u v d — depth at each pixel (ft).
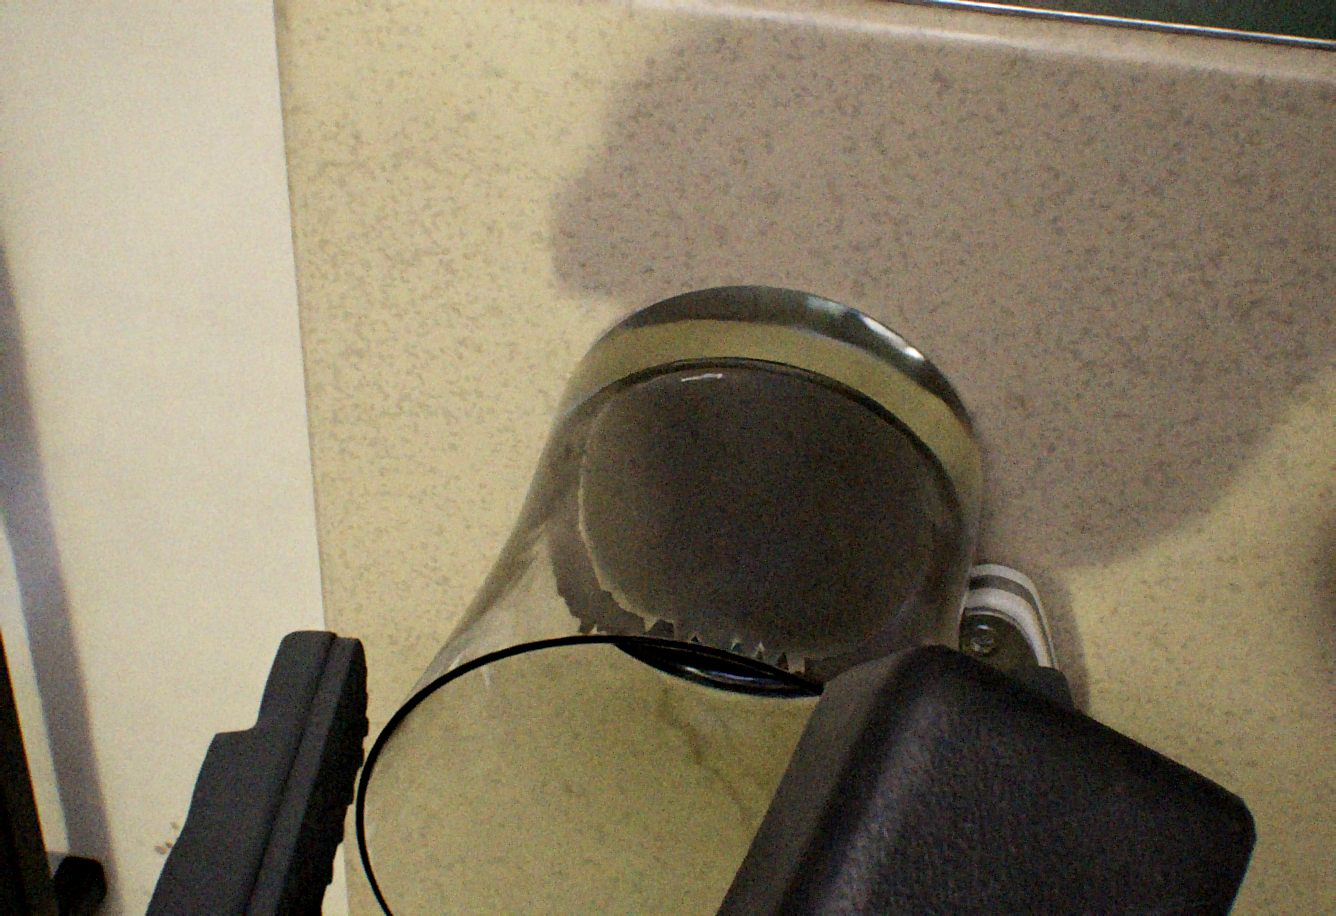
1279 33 0.995
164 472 1.383
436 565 1.265
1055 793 0.398
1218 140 1.016
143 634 1.475
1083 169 1.037
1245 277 1.056
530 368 1.167
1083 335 1.093
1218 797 0.405
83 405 1.362
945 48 1.013
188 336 1.314
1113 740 0.404
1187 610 1.185
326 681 0.907
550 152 1.085
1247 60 0.994
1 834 1.444
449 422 1.199
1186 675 1.213
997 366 1.113
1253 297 1.062
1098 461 1.137
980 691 0.400
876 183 1.062
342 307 1.165
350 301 1.162
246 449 1.359
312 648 0.925
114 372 1.341
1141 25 1.003
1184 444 1.121
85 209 1.271
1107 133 1.024
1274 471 1.121
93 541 1.431
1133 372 1.100
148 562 1.434
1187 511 1.146
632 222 1.100
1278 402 1.096
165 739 1.535
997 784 0.397
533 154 1.087
